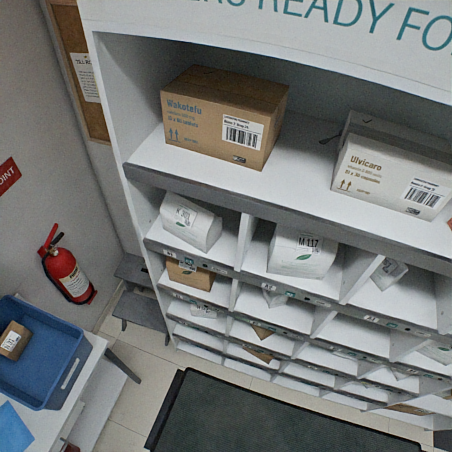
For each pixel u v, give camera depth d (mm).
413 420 1718
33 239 1258
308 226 671
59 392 963
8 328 1044
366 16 342
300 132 863
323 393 1730
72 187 1426
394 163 602
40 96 1061
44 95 1078
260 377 1872
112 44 541
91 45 500
